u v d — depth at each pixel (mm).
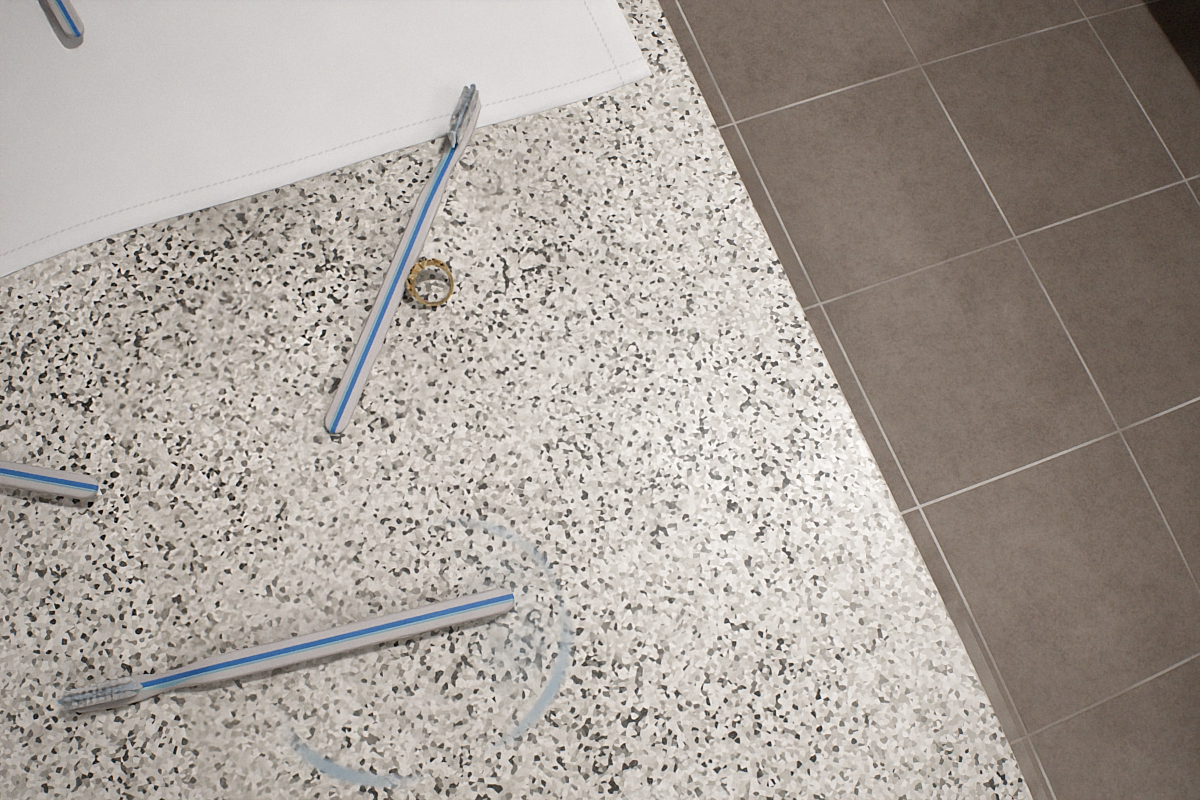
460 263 478
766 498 448
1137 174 1551
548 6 524
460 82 508
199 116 496
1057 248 1505
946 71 1594
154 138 492
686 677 423
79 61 504
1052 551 1363
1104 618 1337
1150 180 1549
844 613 434
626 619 430
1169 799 1266
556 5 524
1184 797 1267
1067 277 1491
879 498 450
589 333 470
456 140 494
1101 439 1415
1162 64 1619
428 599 429
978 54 1607
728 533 443
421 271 476
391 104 502
